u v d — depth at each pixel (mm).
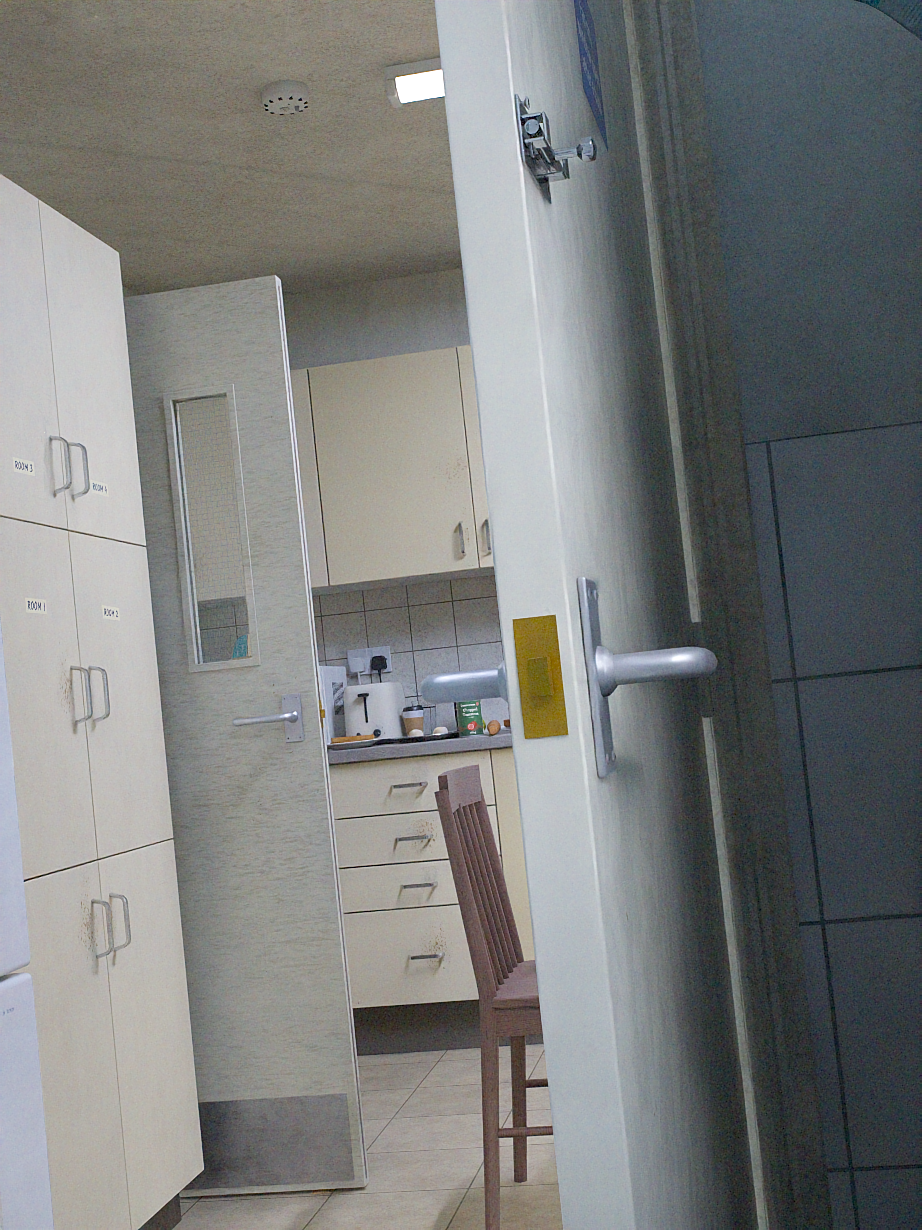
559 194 954
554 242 905
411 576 5027
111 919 2939
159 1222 3232
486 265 812
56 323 3075
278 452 3515
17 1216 2429
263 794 3492
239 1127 3473
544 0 991
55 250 3110
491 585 5286
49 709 2854
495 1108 3013
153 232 4626
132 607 3296
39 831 2761
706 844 1521
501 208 811
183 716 3529
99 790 3030
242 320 3540
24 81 3486
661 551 1392
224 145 3993
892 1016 1628
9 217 2919
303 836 3474
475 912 3036
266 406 3523
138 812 3206
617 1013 803
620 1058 796
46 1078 2683
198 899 3508
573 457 880
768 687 1641
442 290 5351
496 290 811
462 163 816
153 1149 3092
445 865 4693
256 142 3995
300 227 4721
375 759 4723
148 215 4470
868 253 1659
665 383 1730
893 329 1652
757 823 1645
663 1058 977
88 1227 2777
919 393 1645
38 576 2870
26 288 2957
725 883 1700
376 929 4724
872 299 1657
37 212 3045
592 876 791
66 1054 2767
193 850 3514
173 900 3340
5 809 2538
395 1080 4414
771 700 1641
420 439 5016
